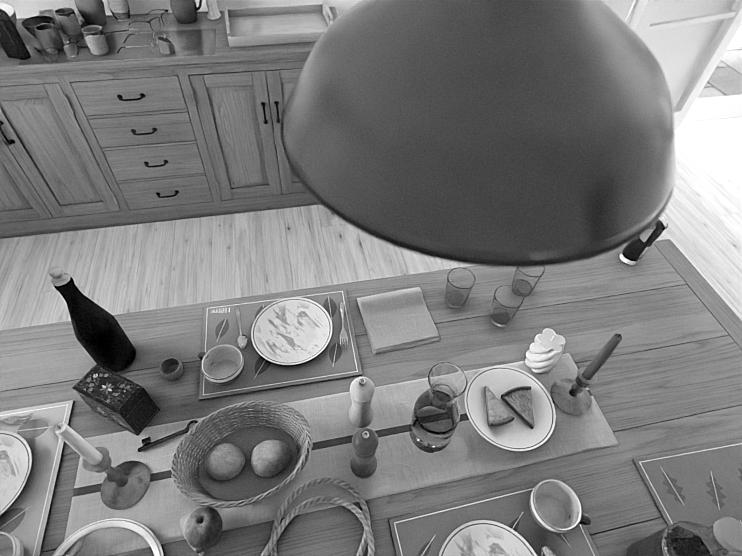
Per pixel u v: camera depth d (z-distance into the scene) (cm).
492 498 95.1
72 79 187.7
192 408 105.6
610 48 33.5
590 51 32.5
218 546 88.0
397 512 93.1
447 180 31.7
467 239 32.8
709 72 300.5
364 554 88.1
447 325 123.4
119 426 102.2
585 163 31.5
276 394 108.6
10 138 200.1
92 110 198.5
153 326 119.5
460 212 32.3
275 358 112.6
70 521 89.6
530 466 100.1
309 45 200.8
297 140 39.0
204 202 246.5
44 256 231.8
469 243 32.9
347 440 102.1
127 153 216.4
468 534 89.4
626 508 95.3
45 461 96.3
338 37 37.8
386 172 33.1
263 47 197.8
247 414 100.3
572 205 32.3
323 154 36.3
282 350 115.1
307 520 91.5
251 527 90.3
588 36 32.8
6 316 207.9
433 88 31.8
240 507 92.5
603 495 96.8
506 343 120.4
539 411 105.3
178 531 89.3
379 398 108.9
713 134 331.7
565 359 117.8
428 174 32.0
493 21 31.9
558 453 102.1
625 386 113.6
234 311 122.9
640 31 249.2
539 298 130.6
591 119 31.4
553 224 32.5
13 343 114.6
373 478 97.1
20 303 212.8
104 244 238.7
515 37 31.7
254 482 95.1
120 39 197.2
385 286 131.2
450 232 32.8
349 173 34.8
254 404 99.4
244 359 113.7
